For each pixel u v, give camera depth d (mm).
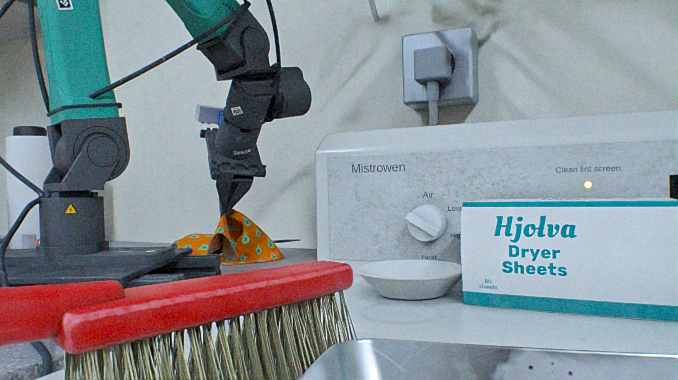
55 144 518
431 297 447
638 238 361
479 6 763
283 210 916
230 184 698
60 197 489
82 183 483
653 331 333
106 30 1101
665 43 660
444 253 536
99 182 495
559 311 388
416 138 560
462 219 425
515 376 220
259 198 937
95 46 509
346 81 859
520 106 741
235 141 678
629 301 365
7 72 1257
